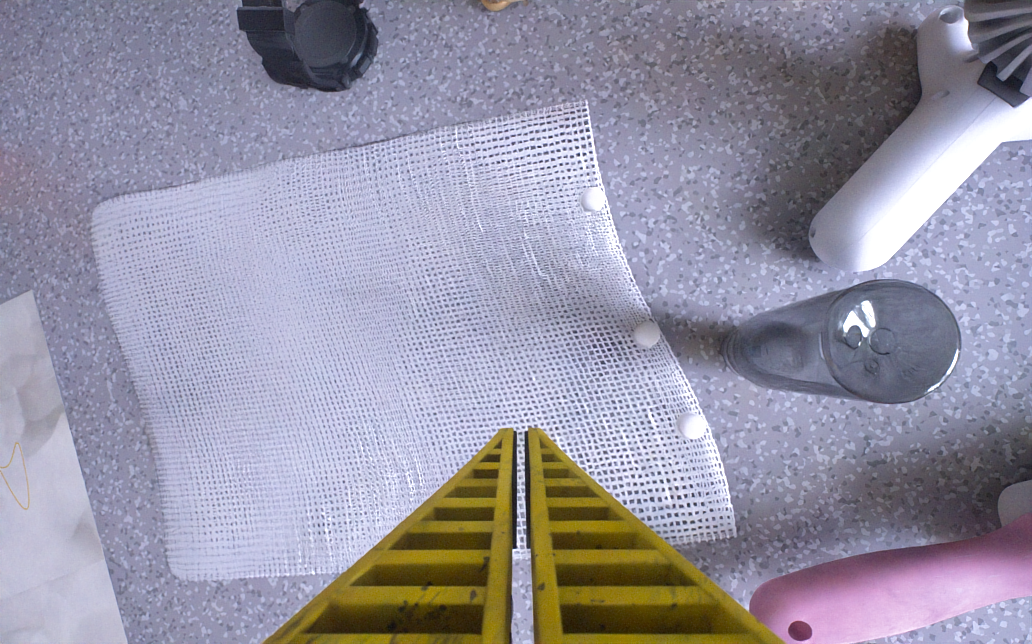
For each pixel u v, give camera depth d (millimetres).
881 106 211
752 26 222
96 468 264
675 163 224
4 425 275
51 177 281
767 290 214
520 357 230
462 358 234
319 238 251
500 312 232
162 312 258
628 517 84
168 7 275
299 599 240
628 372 220
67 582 262
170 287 263
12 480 272
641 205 225
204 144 266
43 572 265
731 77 222
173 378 256
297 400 242
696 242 220
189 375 258
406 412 237
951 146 179
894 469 201
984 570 164
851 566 175
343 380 239
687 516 209
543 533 79
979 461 196
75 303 273
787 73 218
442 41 246
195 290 256
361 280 245
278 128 259
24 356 275
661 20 229
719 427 213
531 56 238
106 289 267
